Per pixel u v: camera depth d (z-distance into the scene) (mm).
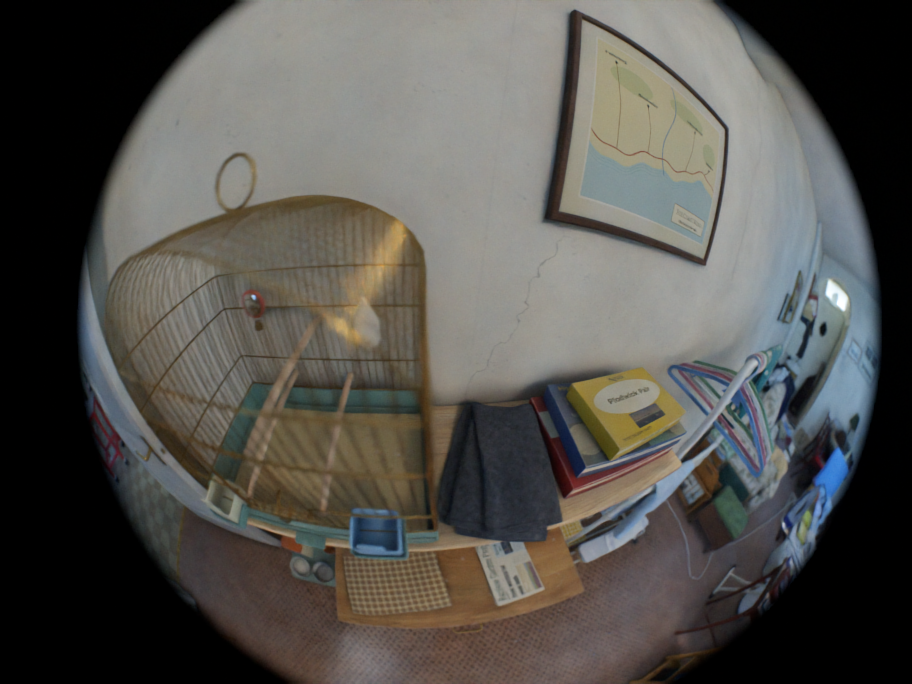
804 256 651
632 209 316
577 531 996
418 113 216
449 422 422
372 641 406
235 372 327
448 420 426
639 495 517
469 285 345
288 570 603
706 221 348
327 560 769
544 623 605
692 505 1085
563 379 489
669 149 264
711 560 625
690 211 331
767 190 330
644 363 536
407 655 375
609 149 262
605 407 343
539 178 284
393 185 257
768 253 472
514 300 372
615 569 850
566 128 238
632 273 389
